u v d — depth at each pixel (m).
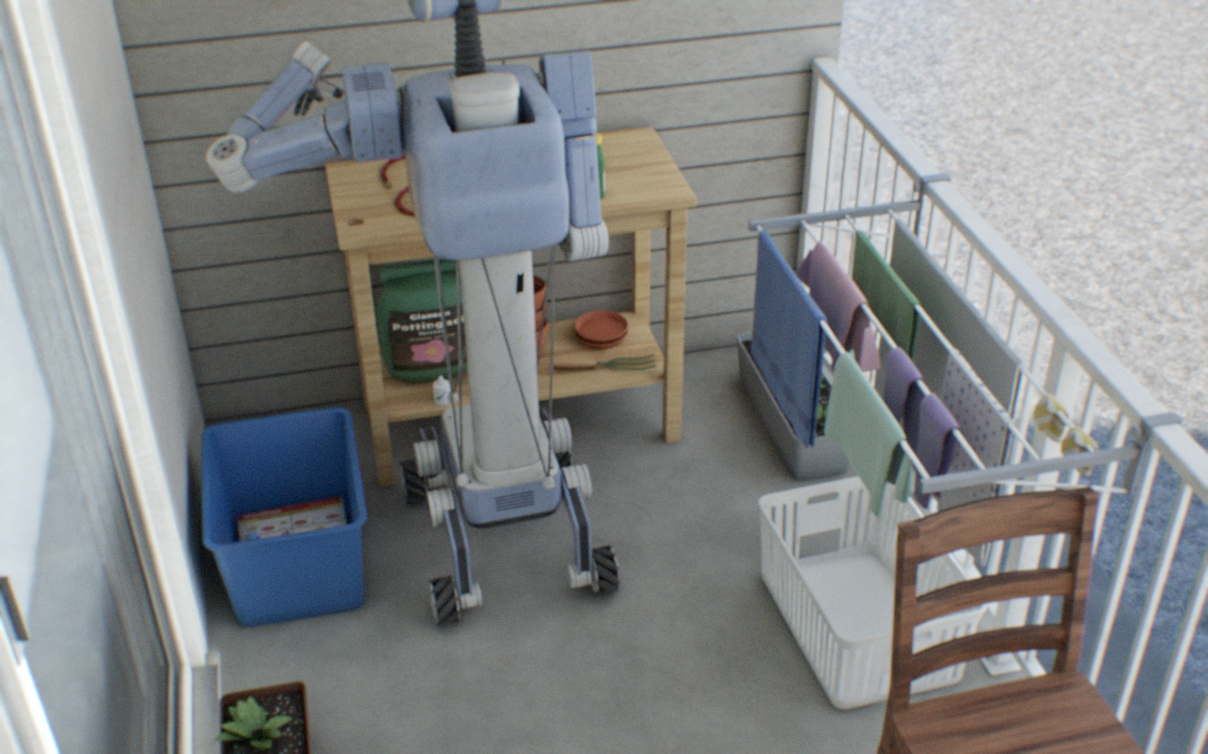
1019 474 2.594
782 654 3.443
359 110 2.973
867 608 3.563
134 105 3.643
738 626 3.522
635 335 4.194
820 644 3.294
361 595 3.574
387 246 3.568
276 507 3.888
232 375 4.179
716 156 4.122
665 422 4.095
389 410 3.907
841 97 3.832
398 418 3.890
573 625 3.534
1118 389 2.690
